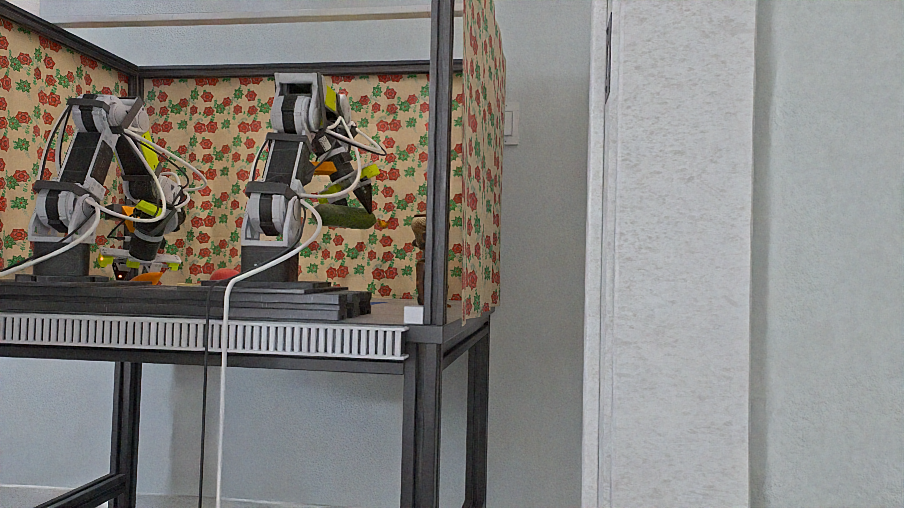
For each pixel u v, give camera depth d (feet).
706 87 1.462
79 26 5.104
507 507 5.712
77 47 5.313
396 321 3.272
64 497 5.288
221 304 3.325
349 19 4.769
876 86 1.464
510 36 5.815
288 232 3.471
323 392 5.982
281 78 3.911
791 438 1.470
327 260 5.872
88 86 5.676
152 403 6.222
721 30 1.461
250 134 6.014
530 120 5.770
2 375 6.453
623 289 1.477
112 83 5.904
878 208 1.457
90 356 3.399
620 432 1.470
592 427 1.658
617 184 1.491
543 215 5.732
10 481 6.410
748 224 1.442
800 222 1.479
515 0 5.817
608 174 1.544
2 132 4.789
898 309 1.446
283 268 3.440
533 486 5.684
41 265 3.603
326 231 5.883
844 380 1.458
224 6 6.219
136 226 4.625
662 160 1.472
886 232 1.453
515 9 5.815
